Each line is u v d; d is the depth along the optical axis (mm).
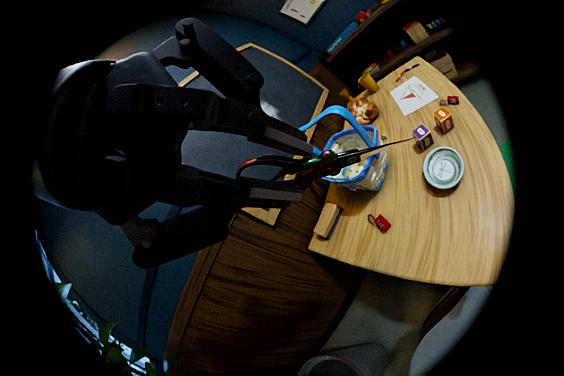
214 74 53
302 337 373
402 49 312
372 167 236
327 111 199
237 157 394
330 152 72
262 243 391
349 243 284
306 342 373
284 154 455
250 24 577
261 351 297
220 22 477
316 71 664
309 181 95
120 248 214
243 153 402
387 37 341
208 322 272
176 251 51
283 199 77
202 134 362
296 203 454
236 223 373
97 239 169
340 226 341
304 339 374
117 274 182
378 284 447
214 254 331
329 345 376
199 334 243
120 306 139
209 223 58
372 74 617
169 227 58
